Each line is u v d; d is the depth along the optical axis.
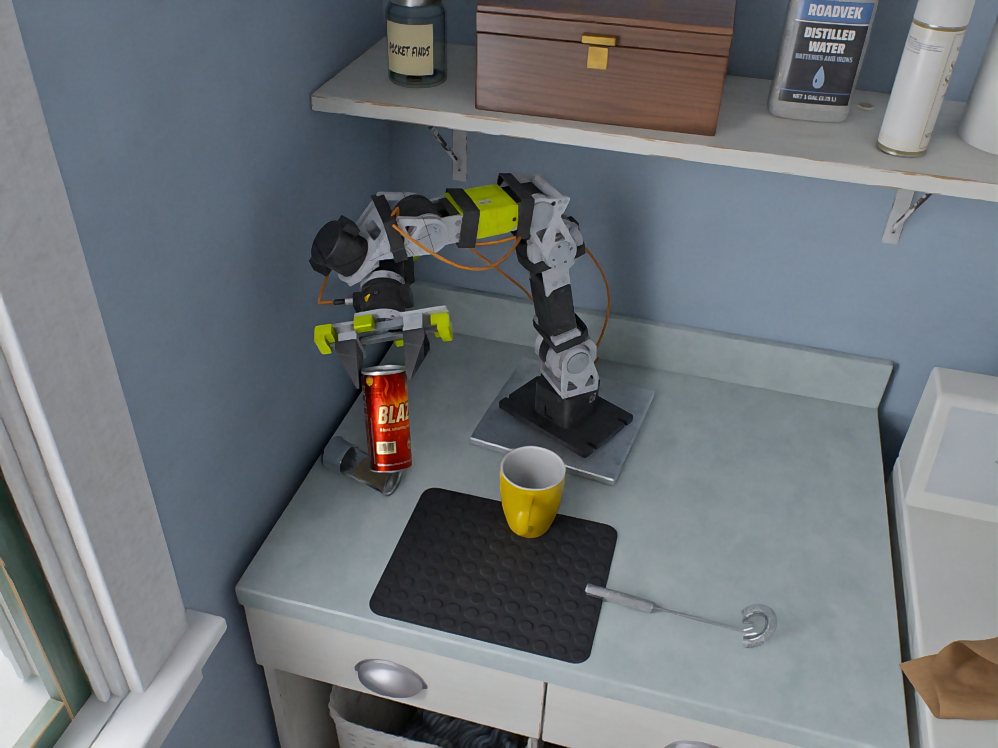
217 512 1.139
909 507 1.313
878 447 1.432
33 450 0.787
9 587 0.847
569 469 1.358
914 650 1.137
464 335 1.648
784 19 1.217
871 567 1.233
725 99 1.196
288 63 1.104
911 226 1.333
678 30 1.033
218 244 1.023
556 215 1.175
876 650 1.125
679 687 1.075
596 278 1.527
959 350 1.427
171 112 0.892
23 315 0.718
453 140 1.444
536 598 1.172
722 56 1.038
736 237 1.417
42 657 0.912
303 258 1.247
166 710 0.993
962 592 1.189
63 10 0.727
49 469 0.804
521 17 1.062
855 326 1.451
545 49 1.077
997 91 1.043
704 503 1.322
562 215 1.229
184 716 1.153
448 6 1.327
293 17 1.095
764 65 1.257
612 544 1.250
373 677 1.187
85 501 0.840
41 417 0.764
